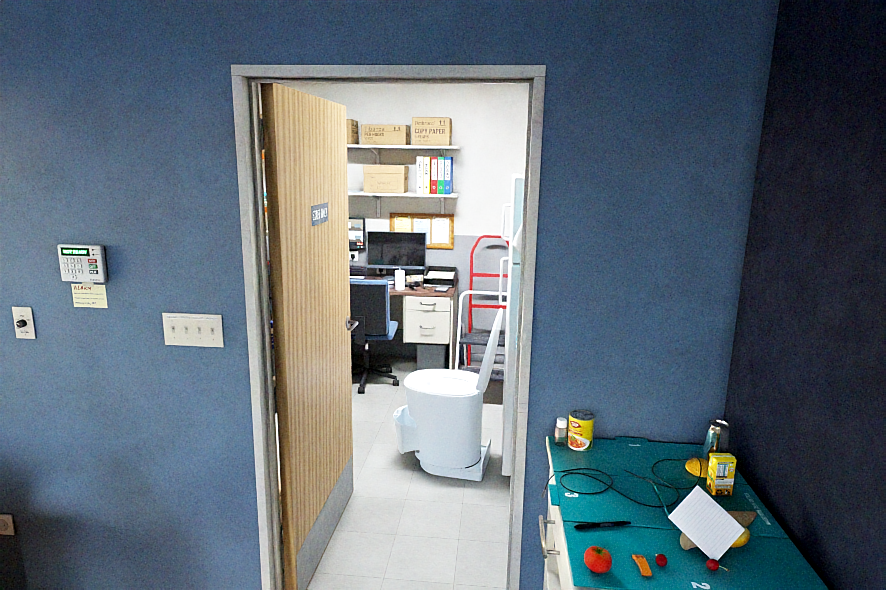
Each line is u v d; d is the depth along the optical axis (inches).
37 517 88.67
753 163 68.00
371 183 189.33
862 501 46.84
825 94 54.30
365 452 144.37
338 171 106.39
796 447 57.01
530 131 71.31
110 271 78.81
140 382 82.03
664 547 53.92
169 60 71.94
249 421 81.72
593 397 76.07
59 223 78.01
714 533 52.62
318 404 100.28
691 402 74.94
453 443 131.57
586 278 72.78
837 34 52.81
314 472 99.68
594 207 70.81
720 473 61.81
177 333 79.59
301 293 89.70
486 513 120.34
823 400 52.69
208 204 75.45
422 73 69.23
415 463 139.53
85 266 77.89
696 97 67.06
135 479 85.57
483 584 100.37
